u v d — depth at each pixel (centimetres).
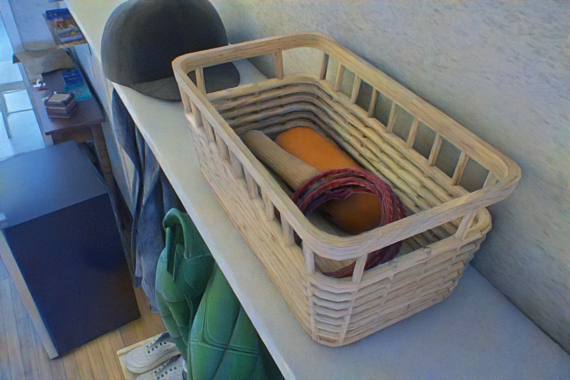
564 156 35.9
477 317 43.2
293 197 47.4
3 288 287.8
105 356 255.0
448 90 44.1
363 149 52.9
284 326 42.4
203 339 89.8
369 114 51.0
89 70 291.6
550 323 41.6
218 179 49.5
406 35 46.8
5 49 529.1
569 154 35.5
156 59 70.0
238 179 43.5
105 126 303.5
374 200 48.2
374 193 45.8
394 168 49.0
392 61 49.6
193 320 102.7
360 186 46.8
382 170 50.7
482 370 39.4
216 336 89.4
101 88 265.9
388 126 48.8
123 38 69.9
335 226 50.8
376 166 51.4
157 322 270.6
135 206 146.3
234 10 80.4
